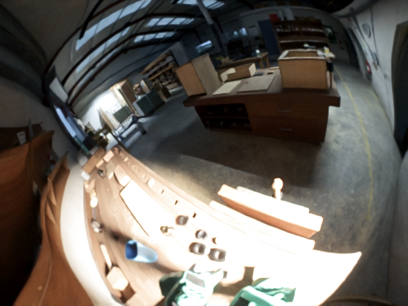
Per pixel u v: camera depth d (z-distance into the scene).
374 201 0.511
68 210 0.541
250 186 1.383
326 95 0.830
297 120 1.264
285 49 3.558
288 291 0.121
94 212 0.744
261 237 0.298
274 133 1.595
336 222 0.723
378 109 0.961
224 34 8.651
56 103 2.040
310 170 1.191
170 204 0.498
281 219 0.312
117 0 0.924
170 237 0.391
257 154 1.658
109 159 1.225
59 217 0.348
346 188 0.854
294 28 2.702
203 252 0.312
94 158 1.631
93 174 1.178
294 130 1.377
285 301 0.101
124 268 0.325
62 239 0.227
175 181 1.894
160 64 7.522
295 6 2.355
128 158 0.992
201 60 1.624
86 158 1.578
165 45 10.381
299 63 0.881
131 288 0.282
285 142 1.599
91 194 0.917
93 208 0.784
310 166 1.221
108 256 0.406
